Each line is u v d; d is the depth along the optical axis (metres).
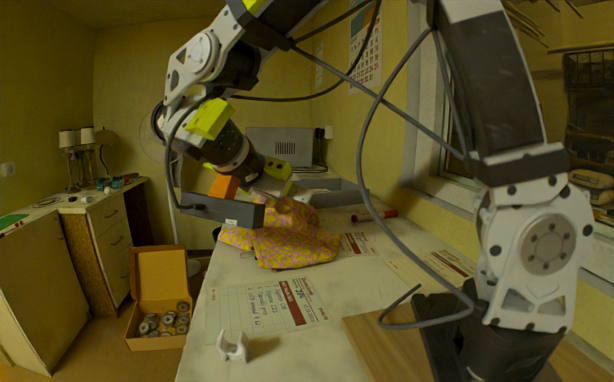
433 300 0.262
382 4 0.654
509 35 0.100
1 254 0.479
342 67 1.080
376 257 0.412
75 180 1.293
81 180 1.364
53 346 0.644
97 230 1.006
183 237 1.875
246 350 0.197
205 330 0.230
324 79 1.410
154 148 1.430
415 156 0.645
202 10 1.370
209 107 0.214
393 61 0.640
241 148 0.291
